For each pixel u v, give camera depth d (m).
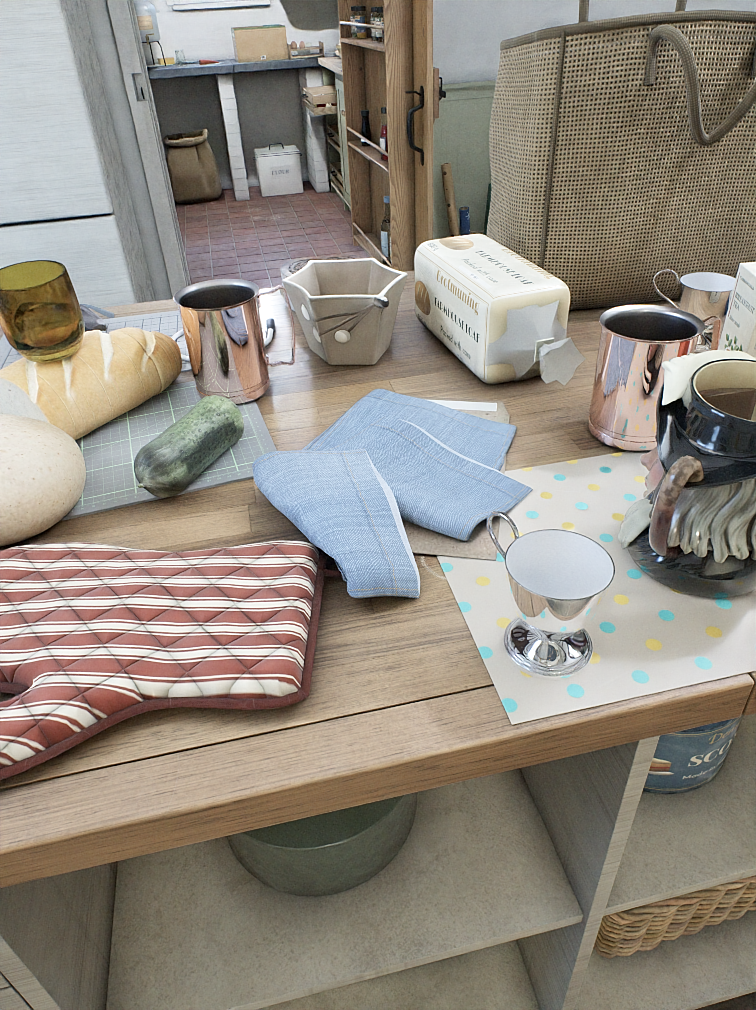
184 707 0.480
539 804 0.830
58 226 2.373
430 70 2.133
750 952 1.028
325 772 0.435
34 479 0.608
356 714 0.471
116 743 0.459
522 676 0.486
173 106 5.407
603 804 0.642
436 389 0.836
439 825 0.829
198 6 5.065
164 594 0.528
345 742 0.451
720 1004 1.094
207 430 0.693
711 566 0.518
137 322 1.046
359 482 0.623
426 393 0.829
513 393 0.819
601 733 0.470
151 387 0.815
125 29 2.620
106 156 2.448
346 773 0.435
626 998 0.989
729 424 0.479
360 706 0.473
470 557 0.586
